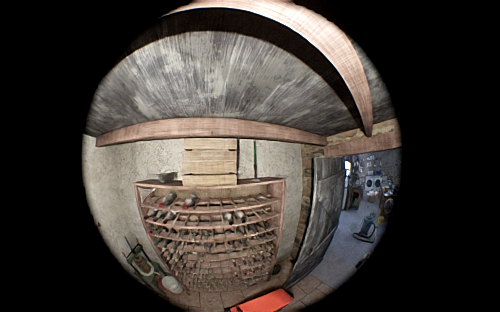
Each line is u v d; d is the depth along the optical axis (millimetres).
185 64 164
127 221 476
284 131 678
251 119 599
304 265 420
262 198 1034
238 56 171
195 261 539
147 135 407
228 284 525
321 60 118
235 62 193
